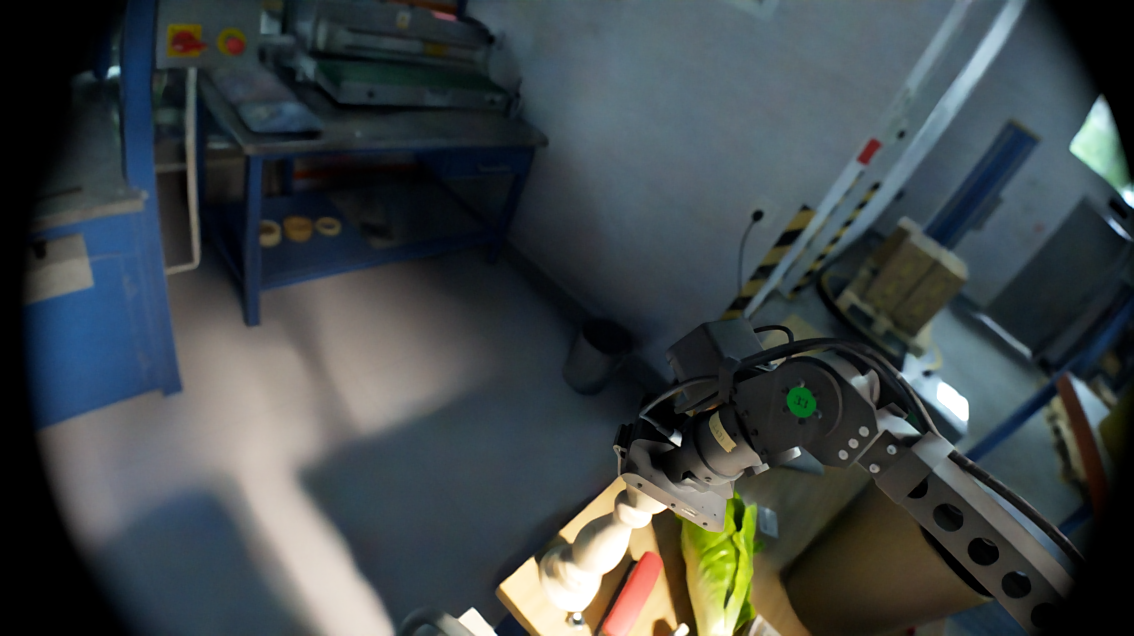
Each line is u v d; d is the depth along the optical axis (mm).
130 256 1029
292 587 1164
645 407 409
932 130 4011
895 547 644
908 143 3126
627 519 560
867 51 1442
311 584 1190
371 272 2198
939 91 2925
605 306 2355
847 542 727
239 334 1667
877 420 288
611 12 1936
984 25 2647
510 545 1500
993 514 255
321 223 2023
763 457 343
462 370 1971
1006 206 5682
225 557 1144
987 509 258
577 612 661
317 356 1741
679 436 416
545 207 2424
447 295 2286
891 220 6600
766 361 348
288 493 1341
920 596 612
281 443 1443
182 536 1130
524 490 1669
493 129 2064
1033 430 4048
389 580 1281
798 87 1600
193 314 1642
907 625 654
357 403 1664
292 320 1814
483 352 2095
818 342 331
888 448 291
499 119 2191
